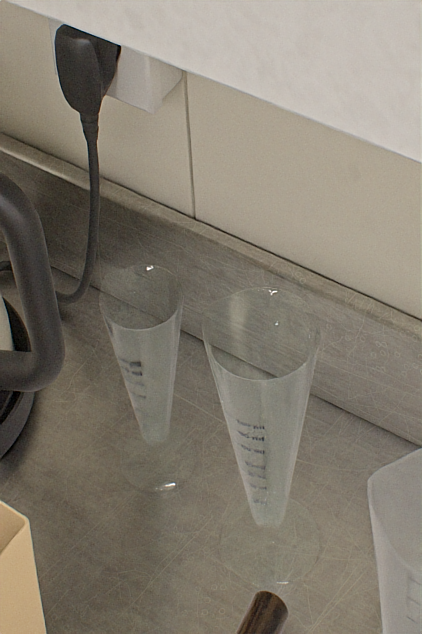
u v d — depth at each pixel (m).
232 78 0.431
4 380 0.937
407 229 0.884
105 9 0.446
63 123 1.023
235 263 0.969
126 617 0.880
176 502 0.940
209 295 1.004
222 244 0.970
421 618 0.871
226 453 0.966
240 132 0.923
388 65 0.393
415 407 0.942
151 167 0.993
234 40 0.422
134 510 0.937
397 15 0.382
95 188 0.946
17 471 0.963
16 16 0.989
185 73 0.927
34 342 0.901
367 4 0.386
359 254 0.921
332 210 0.913
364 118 0.409
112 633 0.873
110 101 0.980
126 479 0.955
